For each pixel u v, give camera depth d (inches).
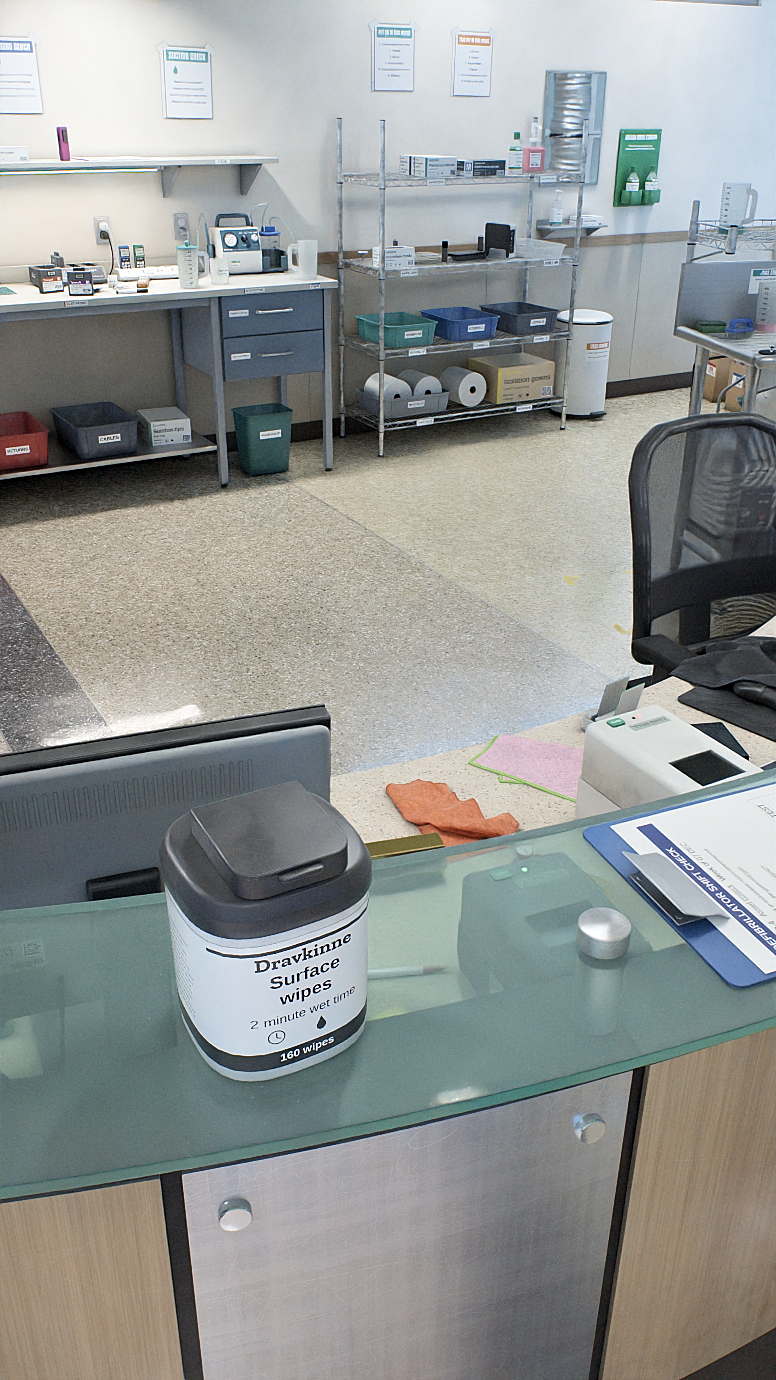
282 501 207.83
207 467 226.27
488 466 228.41
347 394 244.87
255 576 175.53
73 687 142.40
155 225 211.30
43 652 151.20
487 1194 36.14
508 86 234.64
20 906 42.95
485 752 70.06
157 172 207.73
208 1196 32.84
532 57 234.67
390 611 164.07
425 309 245.86
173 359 223.08
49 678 144.52
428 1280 37.21
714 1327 44.93
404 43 220.39
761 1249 43.74
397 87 223.12
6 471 196.07
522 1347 40.59
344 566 179.53
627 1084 36.00
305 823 29.79
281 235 223.79
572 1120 35.86
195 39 201.88
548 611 164.52
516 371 245.40
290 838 29.18
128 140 203.14
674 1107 37.43
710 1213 41.11
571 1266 39.38
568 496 211.74
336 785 66.73
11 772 40.60
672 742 58.22
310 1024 30.51
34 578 174.09
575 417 261.90
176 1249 33.87
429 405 238.46
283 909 28.31
